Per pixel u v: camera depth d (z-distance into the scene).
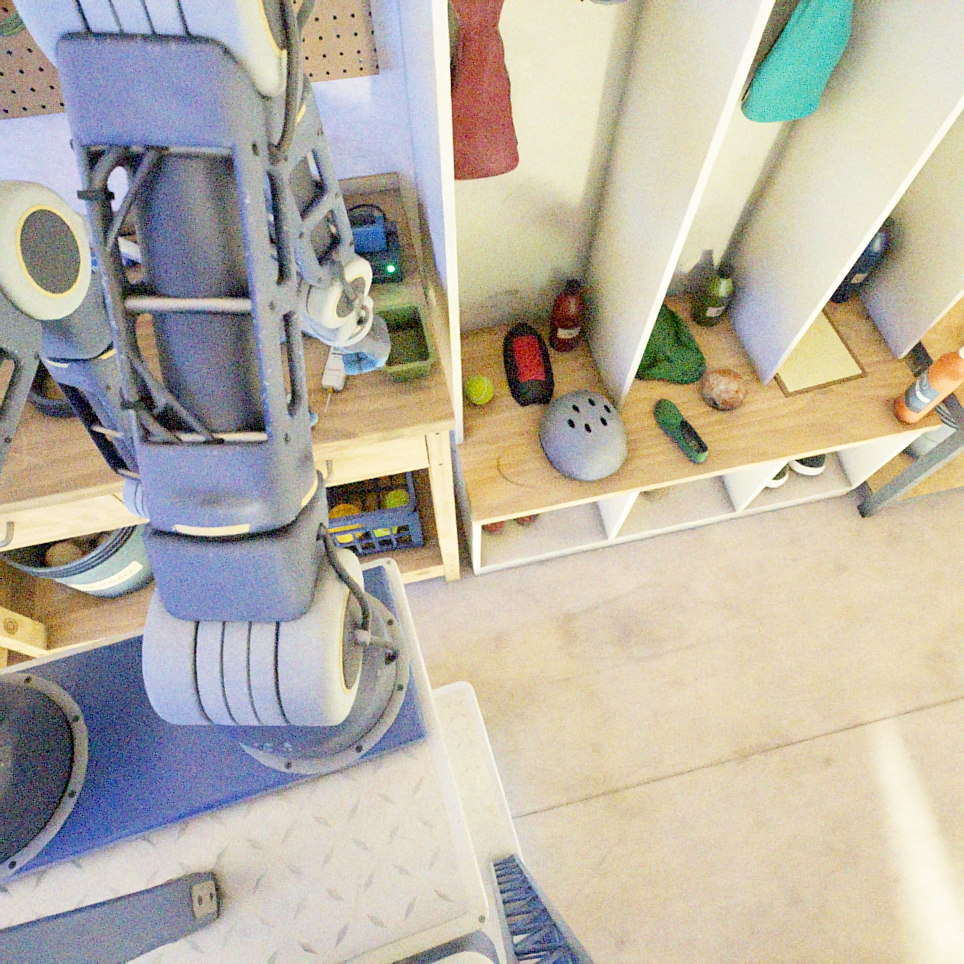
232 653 0.383
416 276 1.128
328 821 0.560
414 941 0.526
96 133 0.276
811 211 1.297
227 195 0.306
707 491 1.880
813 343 1.647
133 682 0.568
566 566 1.850
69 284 0.511
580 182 1.306
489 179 1.249
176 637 0.384
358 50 0.977
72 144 0.286
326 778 0.574
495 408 1.544
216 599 0.368
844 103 1.156
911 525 1.934
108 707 0.558
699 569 1.857
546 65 1.075
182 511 0.337
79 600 1.611
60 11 0.257
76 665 0.572
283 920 0.529
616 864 1.536
